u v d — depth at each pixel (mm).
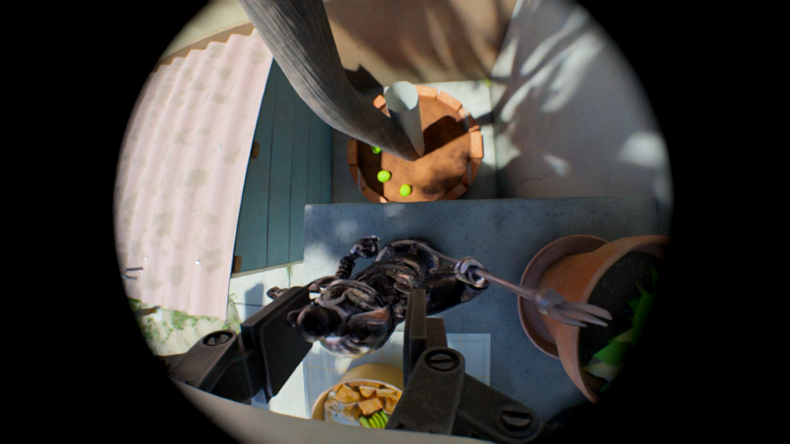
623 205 292
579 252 291
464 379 58
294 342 95
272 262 711
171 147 620
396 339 317
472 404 51
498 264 309
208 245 527
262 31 224
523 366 292
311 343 110
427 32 890
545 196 669
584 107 460
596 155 437
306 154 940
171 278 517
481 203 320
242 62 664
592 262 181
